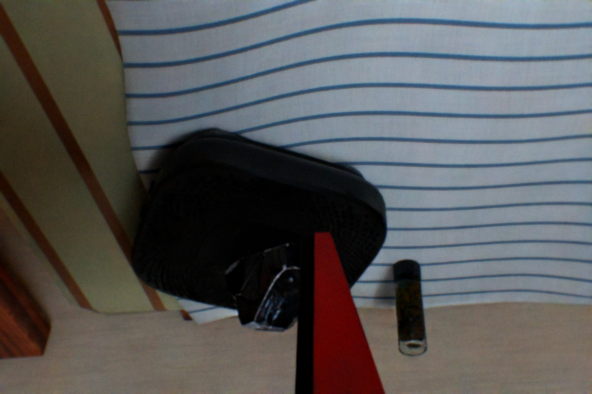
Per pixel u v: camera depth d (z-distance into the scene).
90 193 0.447
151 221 0.396
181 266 0.424
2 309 0.564
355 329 0.087
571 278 0.496
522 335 0.569
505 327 0.575
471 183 0.432
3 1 0.349
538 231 0.463
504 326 0.576
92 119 0.402
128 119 0.399
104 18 0.353
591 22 0.349
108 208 0.457
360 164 0.422
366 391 0.078
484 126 0.398
